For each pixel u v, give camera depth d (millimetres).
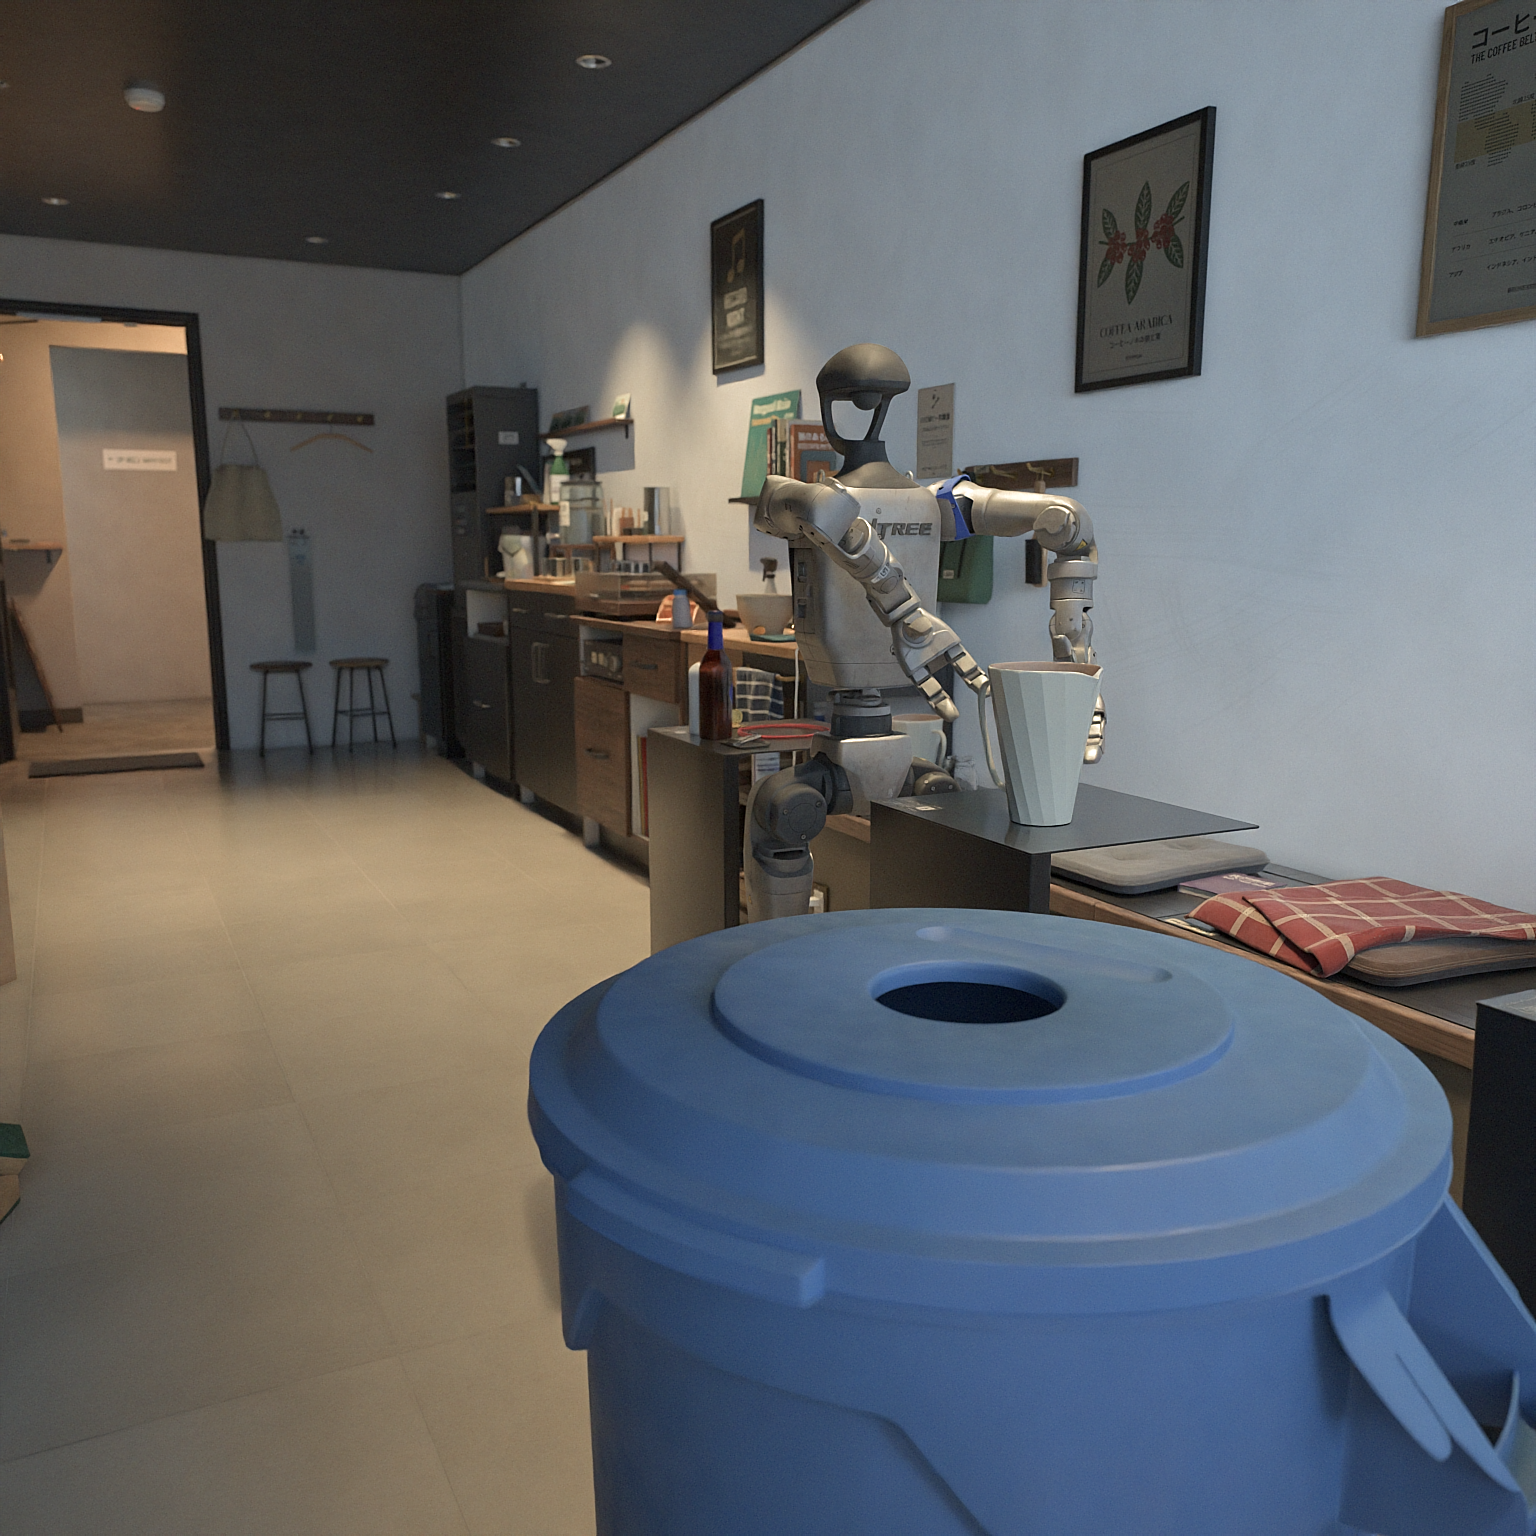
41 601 7929
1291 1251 672
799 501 1737
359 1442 1639
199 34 3807
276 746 7126
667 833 2538
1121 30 2735
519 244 6258
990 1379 673
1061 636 1823
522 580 5299
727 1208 701
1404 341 2217
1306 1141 731
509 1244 2088
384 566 7232
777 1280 663
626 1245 714
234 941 3673
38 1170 2351
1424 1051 1728
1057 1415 676
